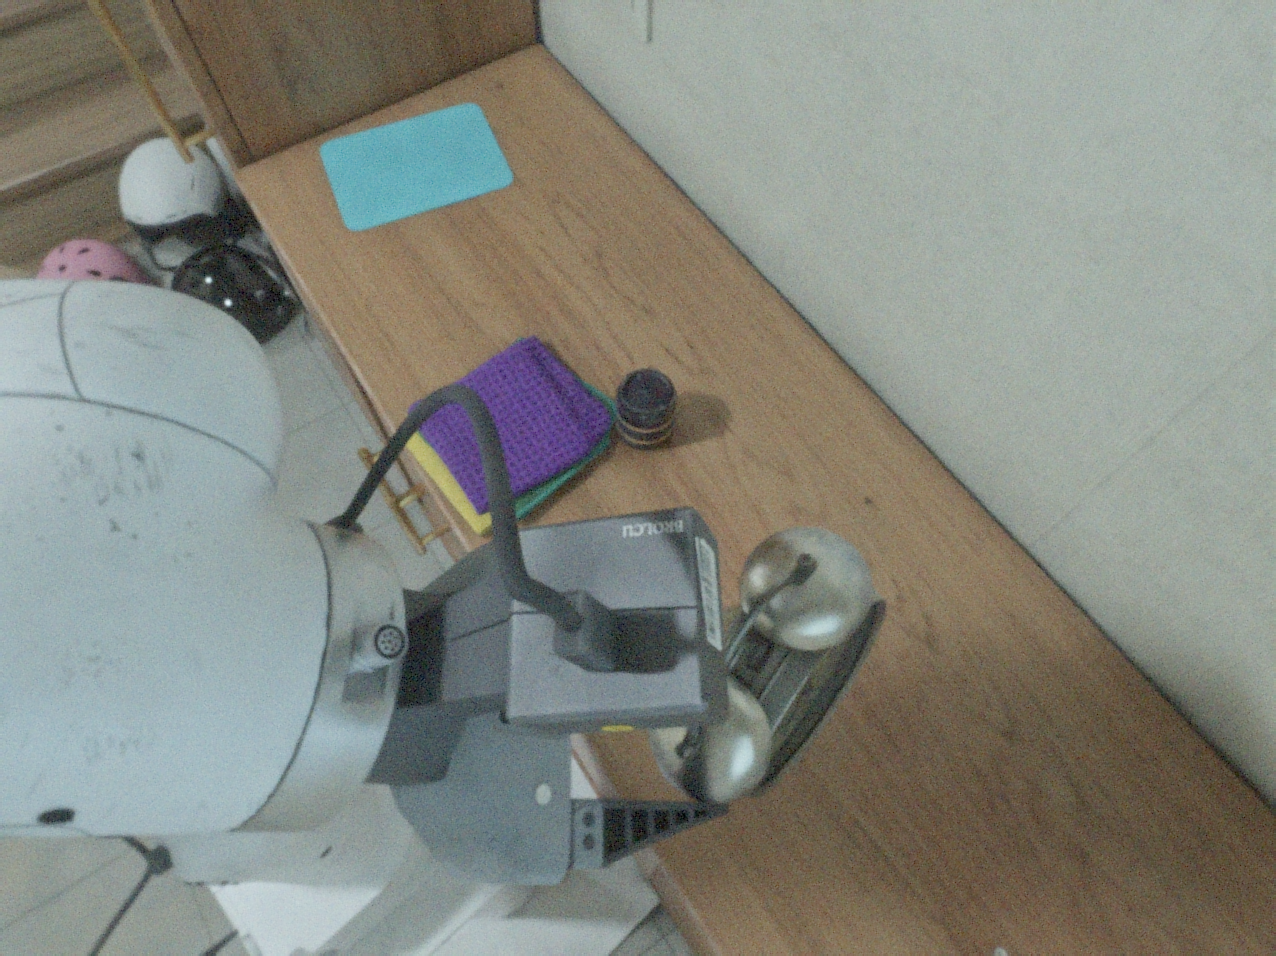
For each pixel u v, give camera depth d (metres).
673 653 0.163
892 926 0.556
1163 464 0.530
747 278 0.813
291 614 0.184
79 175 1.917
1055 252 0.519
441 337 0.779
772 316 0.791
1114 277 0.492
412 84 0.929
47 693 0.149
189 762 0.169
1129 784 0.598
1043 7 0.445
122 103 1.947
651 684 0.161
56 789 0.155
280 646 0.180
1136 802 0.592
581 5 0.868
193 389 0.184
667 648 0.163
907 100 0.558
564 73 0.951
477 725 0.234
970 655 0.641
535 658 0.171
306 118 0.887
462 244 0.832
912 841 0.580
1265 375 0.444
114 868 1.381
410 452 0.722
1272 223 0.402
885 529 0.690
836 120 0.627
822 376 0.760
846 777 0.600
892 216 0.628
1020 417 0.620
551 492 0.691
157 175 1.810
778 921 0.557
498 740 0.237
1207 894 0.565
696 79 0.757
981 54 0.492
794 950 0.550
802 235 0.740
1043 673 0.635
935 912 0.560
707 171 0.822
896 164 0.597
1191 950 0.550
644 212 0.852
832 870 0.572
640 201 0.859
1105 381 0.536
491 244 0.832
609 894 1.353
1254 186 0.401
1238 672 0.565
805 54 0.619
